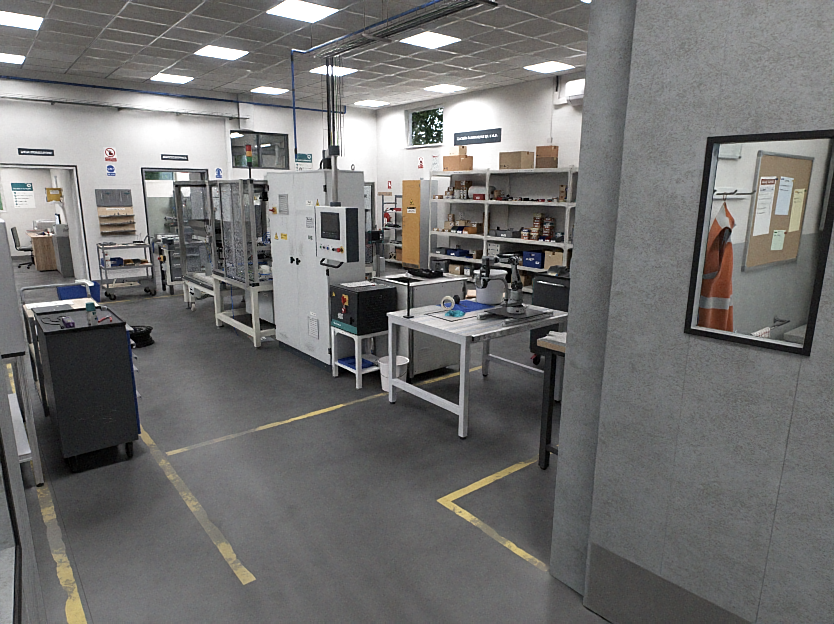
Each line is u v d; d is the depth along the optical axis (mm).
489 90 10218
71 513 3002
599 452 2177
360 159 12991
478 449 3773
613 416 2108
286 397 4689
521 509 3068
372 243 7051
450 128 11155
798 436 1661
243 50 7507
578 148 8921
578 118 8846
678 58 1751
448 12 3873
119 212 9988
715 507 1876
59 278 10713
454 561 2635
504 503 3125
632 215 1937
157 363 5573
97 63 8365
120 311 7898
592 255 2146
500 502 3135
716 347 1797
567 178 9160
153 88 9991
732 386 1778
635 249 1947
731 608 1887
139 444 3813
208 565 2595
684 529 1968
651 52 1808
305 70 8750
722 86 1672
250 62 8210
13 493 771
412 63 8214
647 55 1819
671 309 1885
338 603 2363
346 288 4833
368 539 2796
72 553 2673
